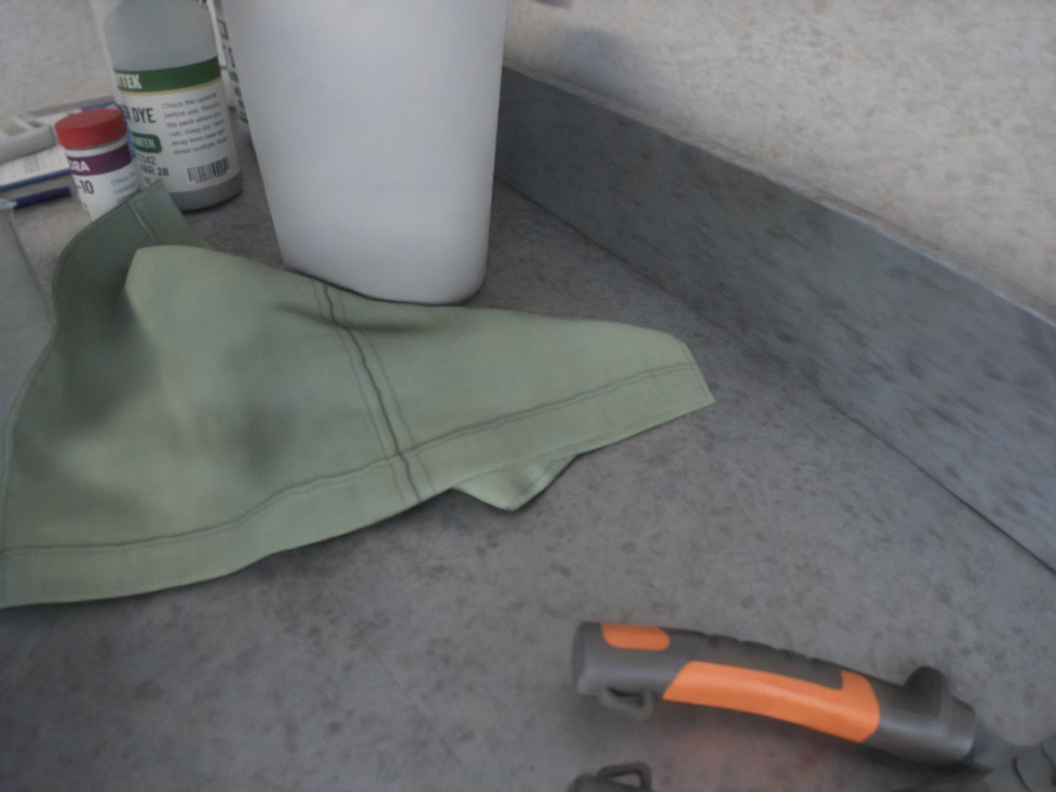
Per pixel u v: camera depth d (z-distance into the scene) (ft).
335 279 1.036
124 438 0.841
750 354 1.082
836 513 0.807
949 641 0.660
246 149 1.789
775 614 0.687
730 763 0.559
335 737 0.564
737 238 1.044
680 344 1.028
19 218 1.407
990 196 0.755
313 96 0.827
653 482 0.838
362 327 0.984
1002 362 0.727
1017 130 0.698
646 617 0.680
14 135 1.697
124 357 0.982
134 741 0.542
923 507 0.819
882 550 0.761
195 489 0.779
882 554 0.756
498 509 0.790
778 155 1.023
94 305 1.049
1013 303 0.696
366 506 0.758
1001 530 0.788
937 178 0.809
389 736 0.569
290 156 0.906
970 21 0.699
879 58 0.821
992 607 0.694
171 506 0.754
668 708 0.601
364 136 0.865
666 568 0.732
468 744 0.567
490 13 0.863
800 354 1.005
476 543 0.748
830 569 0.737
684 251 1.162
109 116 1.019
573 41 1.373
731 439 0.911
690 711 0.599
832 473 0.864
